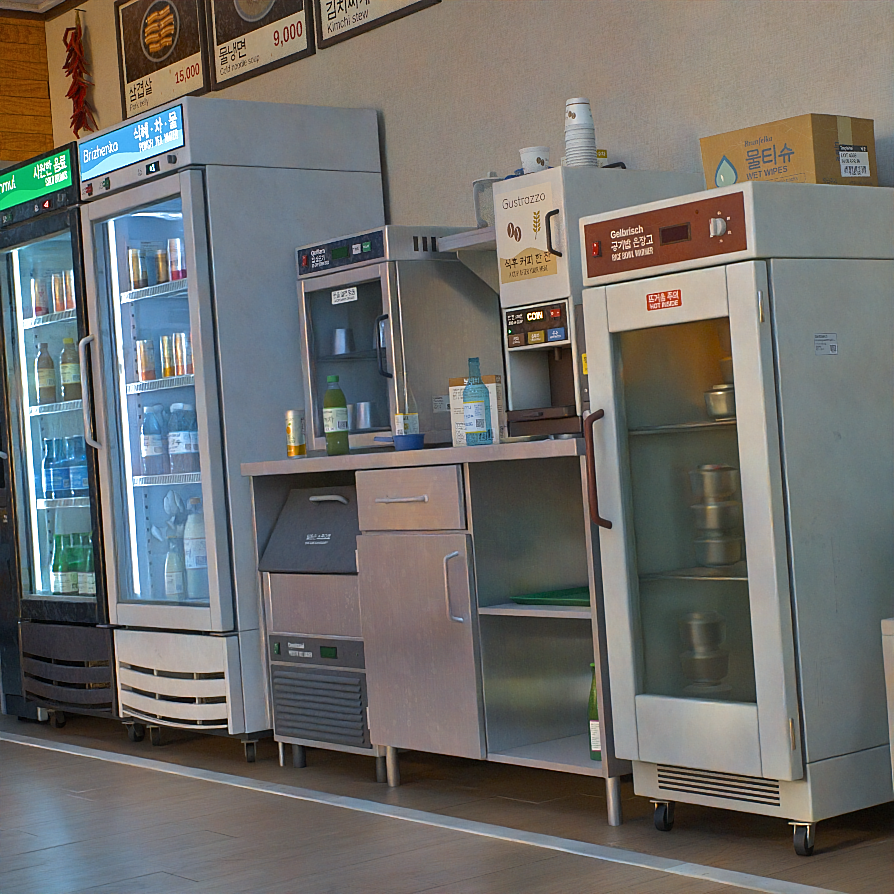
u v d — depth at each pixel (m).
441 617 4.329
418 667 4.414
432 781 4.645
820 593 3.548
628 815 4.055
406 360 4.793
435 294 4.863
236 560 5.066
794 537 3.509
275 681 4.964
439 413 4.852
